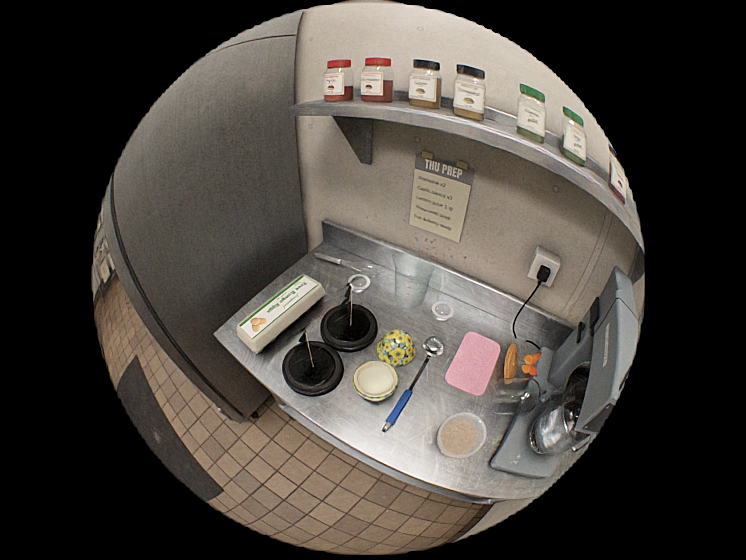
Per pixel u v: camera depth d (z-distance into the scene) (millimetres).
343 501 1000
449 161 663
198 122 496
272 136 773
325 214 1061
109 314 1717
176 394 1352
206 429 1221
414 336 790
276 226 992
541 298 719
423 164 707
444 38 394
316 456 1222
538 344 744
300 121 837
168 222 569
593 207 453
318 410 614
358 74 612
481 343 761
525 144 356
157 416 1131
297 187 999
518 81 383
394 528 829
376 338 784
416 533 770
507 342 761
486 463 478
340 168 883
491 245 738
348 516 911
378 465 1003
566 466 340
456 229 774
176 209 579
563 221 548
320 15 434
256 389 1244
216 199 701
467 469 475
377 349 739
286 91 703
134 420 906
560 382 560
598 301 457
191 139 510
